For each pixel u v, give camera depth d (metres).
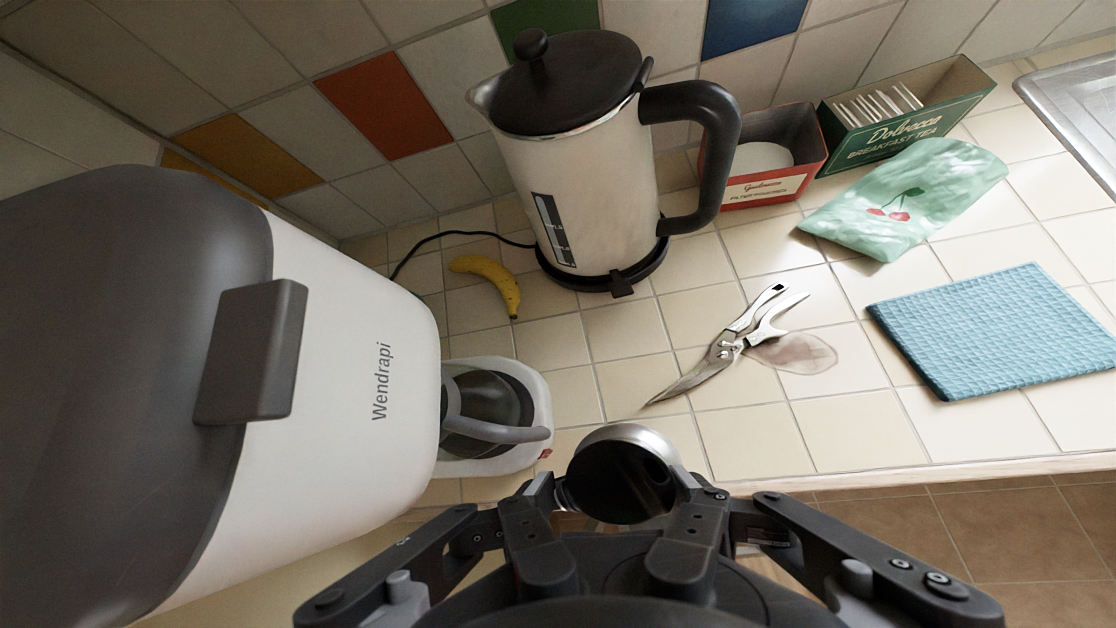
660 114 0.215
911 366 0.312
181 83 0.297
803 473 0.309
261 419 0.072
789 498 0.102
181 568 0.074
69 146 0.277
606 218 0.286
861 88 0.329
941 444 0.291
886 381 0.313
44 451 0.066
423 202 0.474
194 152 0.361
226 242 0.088
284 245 0.105
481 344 0.426
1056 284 0.292
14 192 0.244
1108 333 0.275
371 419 0.123
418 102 0.337
